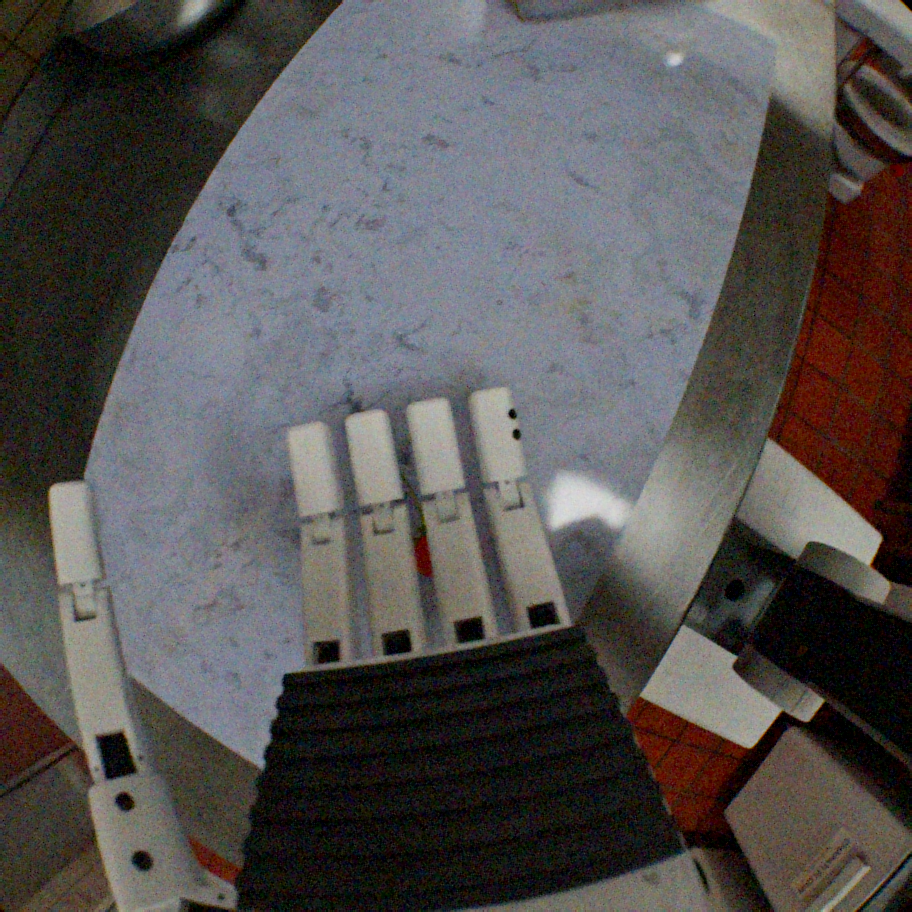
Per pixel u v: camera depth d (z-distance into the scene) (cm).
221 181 23.1
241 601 22.9
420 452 13.5
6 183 25.3
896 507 85.3
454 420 21.6
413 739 7.4
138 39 19.3
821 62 18.6
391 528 13.5
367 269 22.1
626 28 20.3
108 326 24.2
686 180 20.2
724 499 20.3
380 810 6.0
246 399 22.8
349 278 22.2
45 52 20.9
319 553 12.8
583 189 20.8
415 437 13.6
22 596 25.6
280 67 23.0
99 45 18.6
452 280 21.6
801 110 19.2
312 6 22.8
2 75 19.3
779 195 19.6
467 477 21.5
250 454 22.8
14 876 54.4
